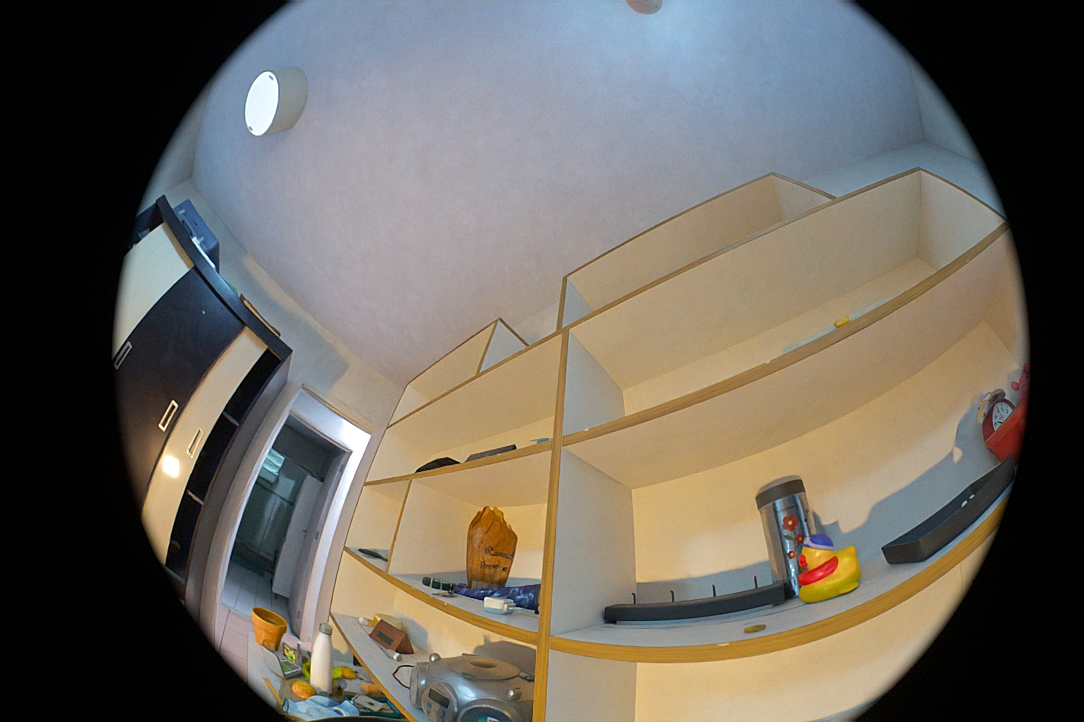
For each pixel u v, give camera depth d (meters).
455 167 0.937
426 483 0.661
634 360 0.696
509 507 0.748
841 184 0.658
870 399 0.327
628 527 0.494
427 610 0.615
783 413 0.348
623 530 0.473
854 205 0.323
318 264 1.222
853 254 0.402
